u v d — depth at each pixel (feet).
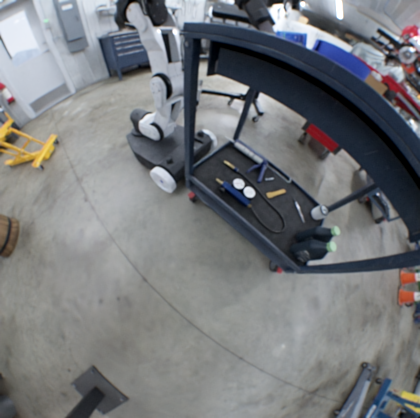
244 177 2.456
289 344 1.958
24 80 2.671
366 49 4.890
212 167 2.492
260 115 4.514
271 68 0.622
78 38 3.117
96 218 2.674
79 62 4.393
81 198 2.811
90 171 3.165
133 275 2.326
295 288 2.521
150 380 1.437
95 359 1.415
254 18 0.518
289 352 1.871
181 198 3.136
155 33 0.955
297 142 4.827
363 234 3.375
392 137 0.317
